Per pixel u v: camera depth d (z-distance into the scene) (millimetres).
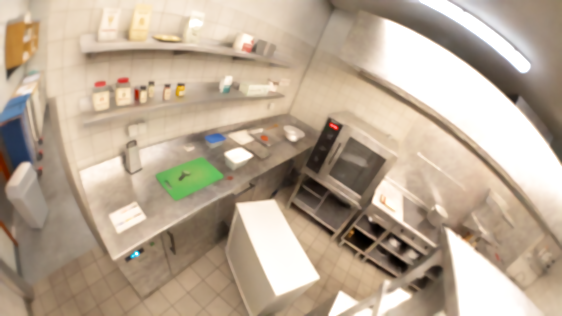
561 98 403
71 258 925
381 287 625
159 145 1337
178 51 991
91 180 858
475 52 1069
